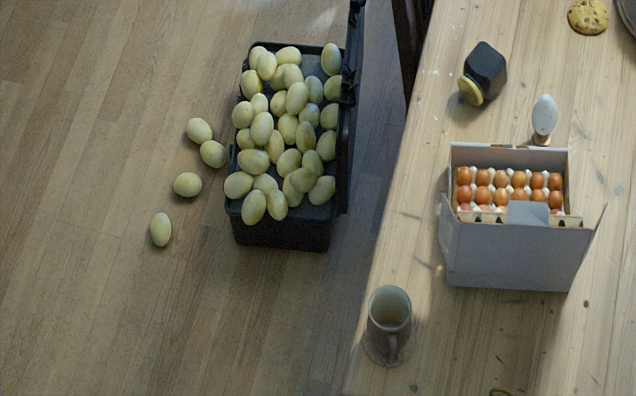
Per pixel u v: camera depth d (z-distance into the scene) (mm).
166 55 3769
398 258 2496
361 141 3599
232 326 3312
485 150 2547
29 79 3735
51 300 3359
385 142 3596
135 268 3404
